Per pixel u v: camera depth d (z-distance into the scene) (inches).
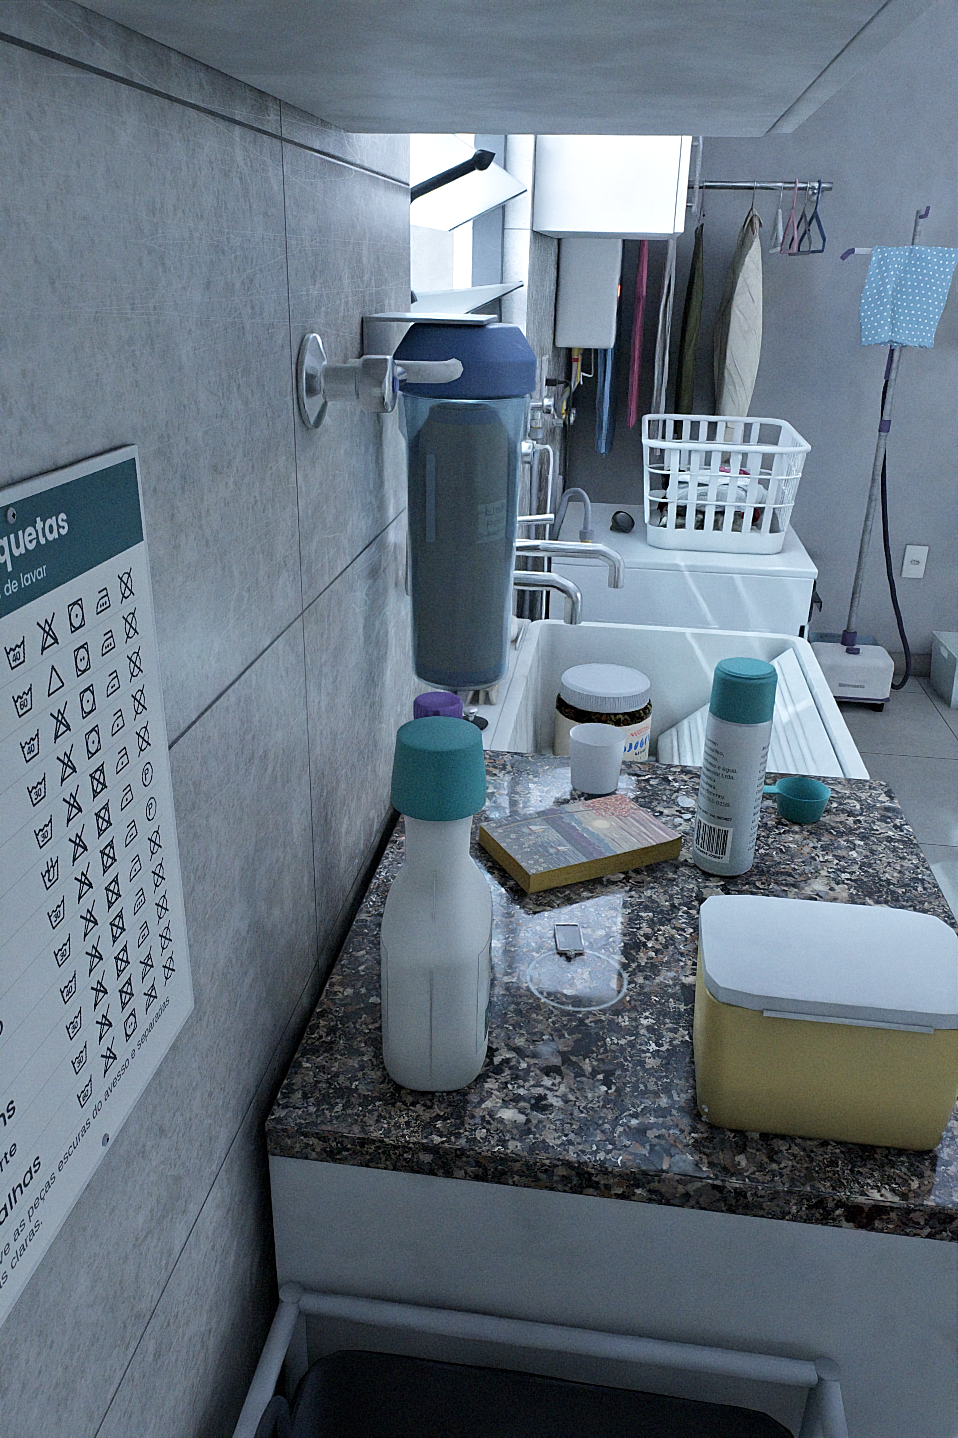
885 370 140.21
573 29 16.99
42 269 15.77
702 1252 28.09
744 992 26.32
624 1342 28.70
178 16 16.73
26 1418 17.90
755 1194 26.82
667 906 38.28
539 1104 29.09
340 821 36.54
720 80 21.22
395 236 38.12
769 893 39.23
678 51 18.51
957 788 128.26
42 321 15.87
